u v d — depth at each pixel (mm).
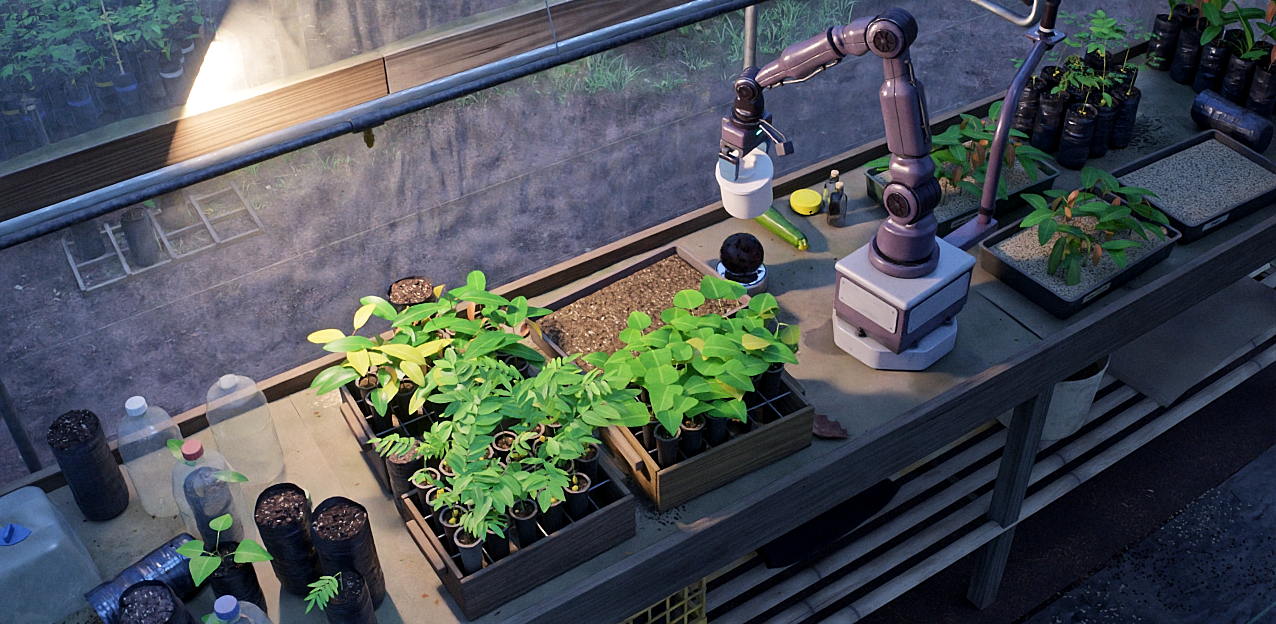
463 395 1835
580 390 1855
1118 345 2424
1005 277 2445
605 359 2037
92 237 3875
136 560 1947
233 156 2112
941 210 2585
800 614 2447
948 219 2531
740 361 1963
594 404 1843
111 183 1967
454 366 1997
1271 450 3159
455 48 2196
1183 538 2939
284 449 2141
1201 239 2569
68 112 4558
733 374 1946
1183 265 2441
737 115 2239
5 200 1879
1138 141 2875
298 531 1792
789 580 2513
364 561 1791
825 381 2254
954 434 2236
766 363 1982
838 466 2061
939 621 2775
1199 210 2571
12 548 1967
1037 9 1225
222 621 1668
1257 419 3250
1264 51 2848
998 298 2425
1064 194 2524
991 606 2803
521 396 1842
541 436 1933
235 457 2127
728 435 2107
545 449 1844
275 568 1852
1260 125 2775
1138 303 2373
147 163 1984
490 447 1934
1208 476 3095
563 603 1834
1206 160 2723
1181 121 2946
